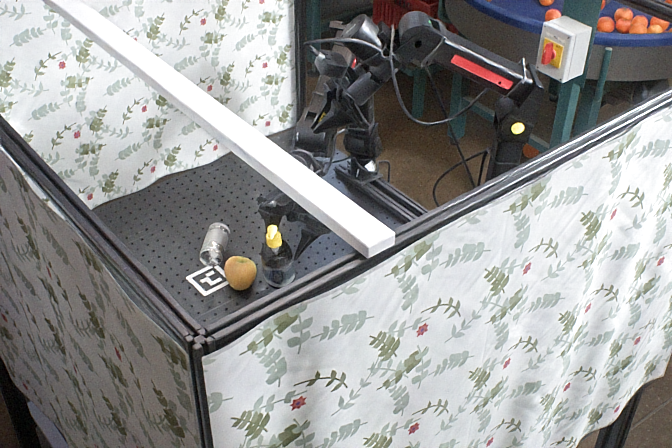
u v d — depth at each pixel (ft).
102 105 6.195
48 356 4.003
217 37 6.532
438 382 3.387
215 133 3.250
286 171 3.015
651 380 5.323
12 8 5.422
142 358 2.711
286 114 7.421
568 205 3.347
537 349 3.845
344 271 2.685
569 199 3.327
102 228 2.840
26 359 4.760
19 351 4.798
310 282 2.664
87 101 6.106
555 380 4.136
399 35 4.856
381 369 3.060
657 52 8.715
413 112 12.072
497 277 3.253
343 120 5.125
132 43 3.773
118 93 6.216
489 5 9.137
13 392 6.793
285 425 2.873
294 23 6.905
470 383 3.573
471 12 9.418
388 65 4.909
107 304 2.849
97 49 5.942
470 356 3.446
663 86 9.819
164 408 2.754
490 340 3.496
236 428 2.661
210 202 6.661
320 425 2.974
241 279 5.734
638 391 5.277
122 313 2.706
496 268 3.211
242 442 2.726
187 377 2.481
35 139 5.995
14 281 4.100
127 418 3.298
